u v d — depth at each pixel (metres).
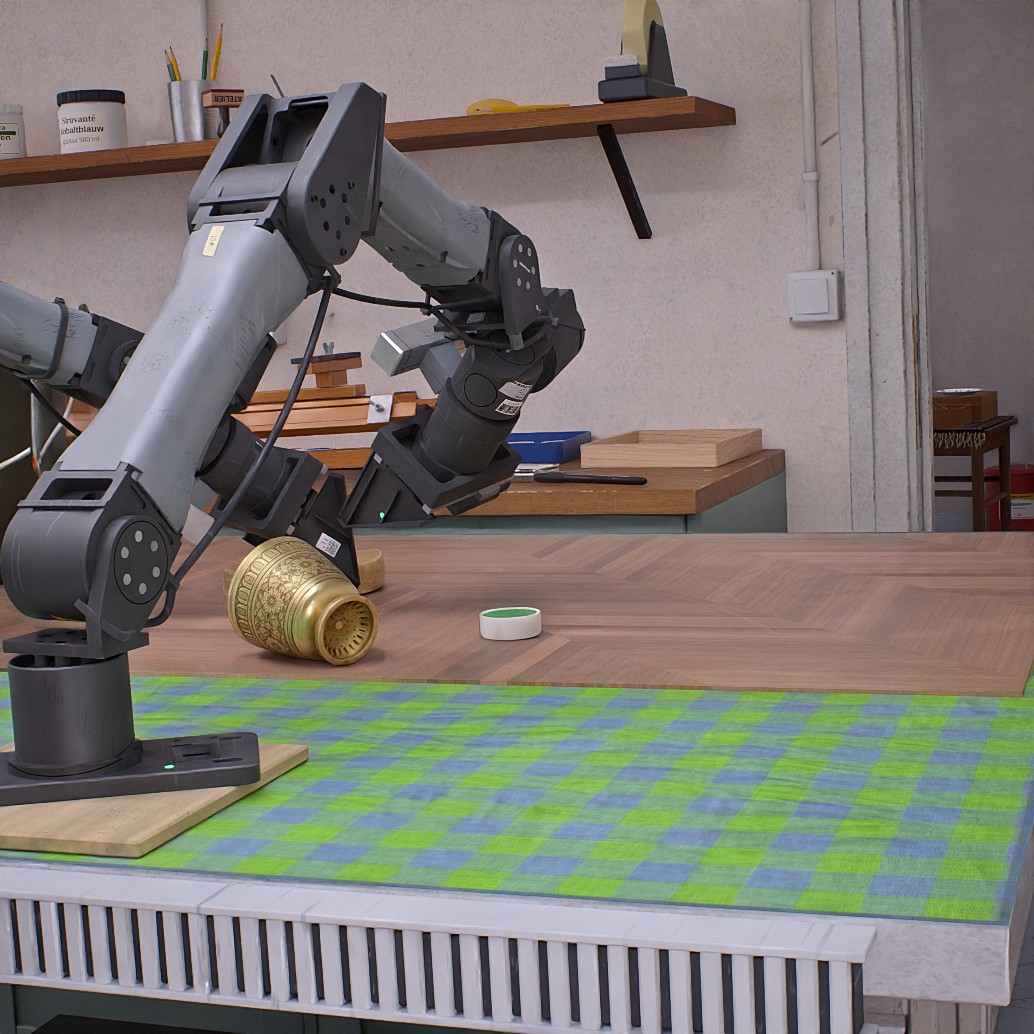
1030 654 1.157
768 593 1.432
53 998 2.449
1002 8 7.226
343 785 0.943
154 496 0.949
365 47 2.562
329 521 1.483
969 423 6.325
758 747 0.975
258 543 1.534
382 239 1.207
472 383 1.323
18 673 0.914
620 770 0.944
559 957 0.722
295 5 2.592
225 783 0.919
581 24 2.446
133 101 2.706
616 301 2.481
